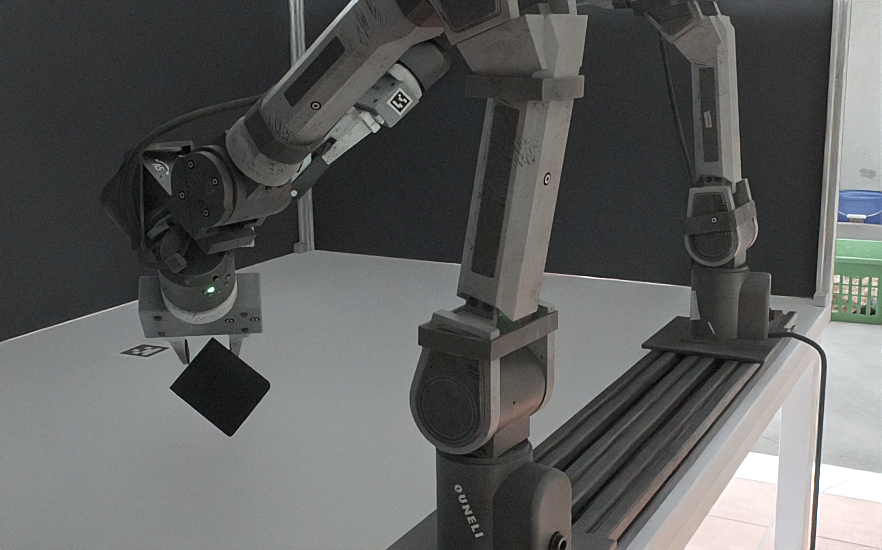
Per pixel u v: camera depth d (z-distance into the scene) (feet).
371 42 2.167
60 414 3.655
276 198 2.567
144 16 5.109
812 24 4.792
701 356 3.899
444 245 5.964
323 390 3.856
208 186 2.452
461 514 2.224
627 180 5.365
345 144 4.313
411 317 4.837
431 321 2.136
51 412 3.676
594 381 3.903
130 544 2.702
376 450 3.288
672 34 3.767
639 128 5.280
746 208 3.909
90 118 4.873
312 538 2.717
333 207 6.284
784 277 5.079
